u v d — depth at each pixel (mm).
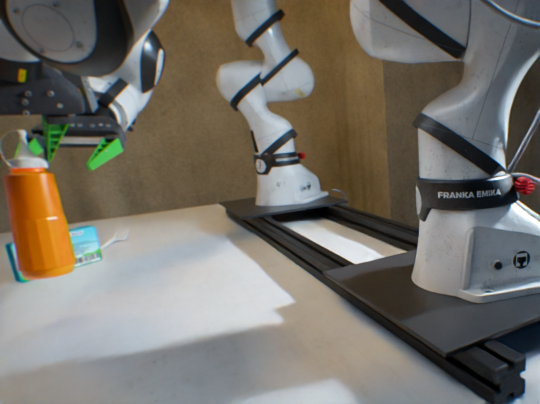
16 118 1481
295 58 1146
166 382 469
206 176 1847
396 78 1749
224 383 461
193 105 1768
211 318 622
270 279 766
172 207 1798
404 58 510
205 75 1771
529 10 469
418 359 487
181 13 1684
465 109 492
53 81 512
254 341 548
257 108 1152
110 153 671
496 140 512
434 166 524
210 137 1826
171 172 1771
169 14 1664
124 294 734
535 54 503
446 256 535
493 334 439
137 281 794
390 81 1737
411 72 1782
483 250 524
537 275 552
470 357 415
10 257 807
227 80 1129
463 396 418
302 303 656
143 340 567
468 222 517
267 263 857
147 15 427
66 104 540
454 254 527
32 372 504
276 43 1109
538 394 415
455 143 500
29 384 480
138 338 573
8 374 503
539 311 482
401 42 484
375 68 1747
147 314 648
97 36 365
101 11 356
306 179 1269
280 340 547
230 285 748
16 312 682
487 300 513
